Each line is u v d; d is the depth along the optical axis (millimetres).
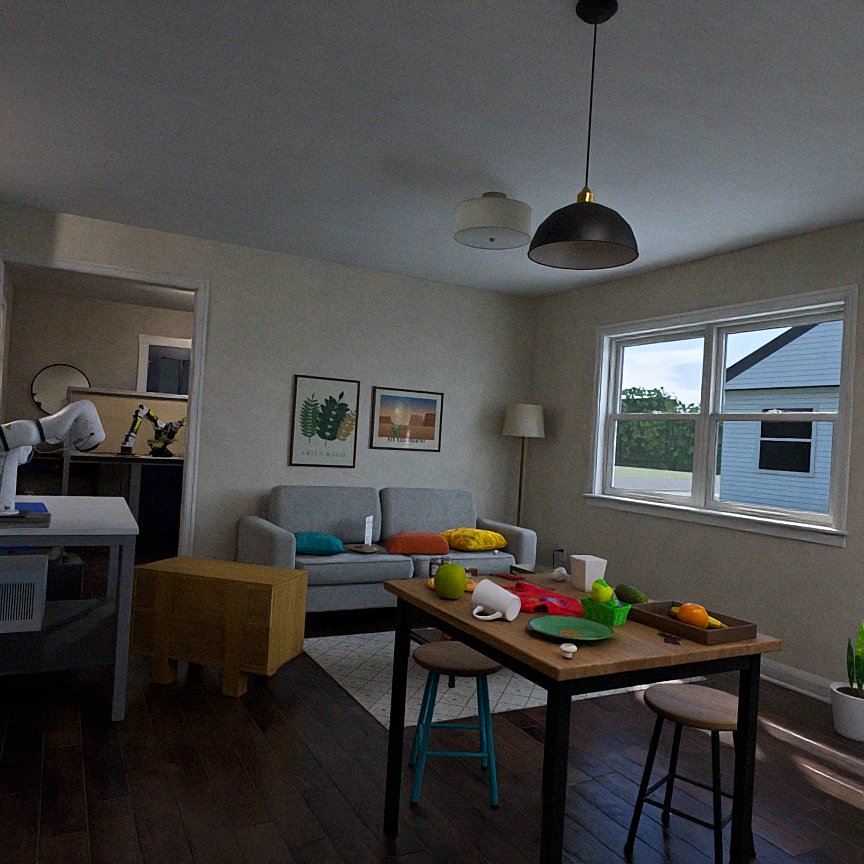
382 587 4341
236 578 3142
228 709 2967
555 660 1444
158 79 2511
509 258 4644
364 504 4858
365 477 5192
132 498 7384
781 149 2771
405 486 5350
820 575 3590
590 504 5138
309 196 3660
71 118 2882
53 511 3091
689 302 4448
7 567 3149
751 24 1985
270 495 4640
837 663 3487
